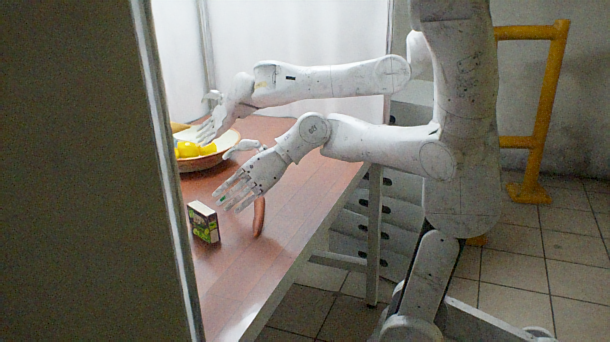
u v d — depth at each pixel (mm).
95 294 656
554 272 2193
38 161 577
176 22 1673
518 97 3095
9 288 690
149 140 487
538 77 3002
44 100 528
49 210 609
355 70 1073
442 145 745
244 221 1089
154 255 550
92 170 537
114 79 465
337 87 1086
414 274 1069
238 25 1767
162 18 1593
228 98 1184
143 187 512
